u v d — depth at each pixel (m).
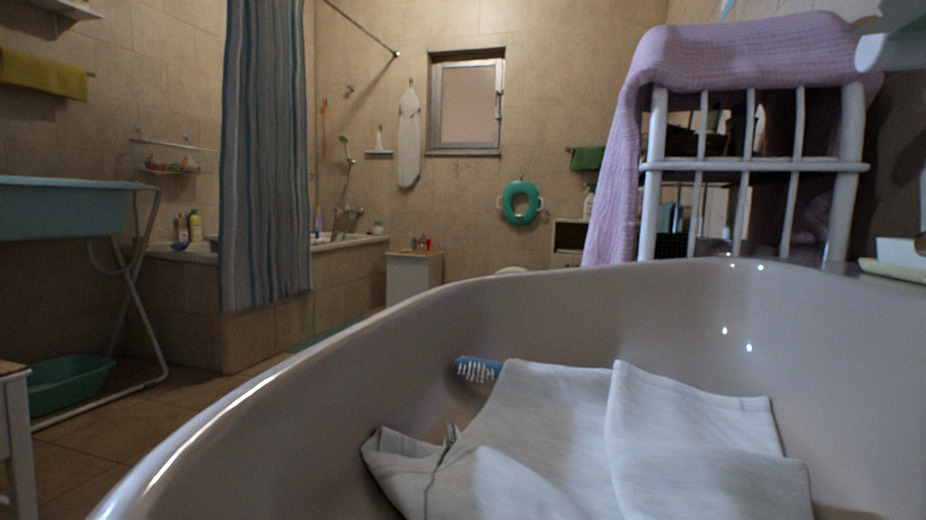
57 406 1.635
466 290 0.530
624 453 0.309
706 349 0.508
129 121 2.149
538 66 2.955
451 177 3.233
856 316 0.347
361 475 0.271
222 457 0.183
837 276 0.386
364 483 0.268
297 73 2.176
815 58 0.523
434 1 3.123
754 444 0.360
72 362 1.863
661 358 0.511
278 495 0.212
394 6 3.219
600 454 0.346
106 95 2.044
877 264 0.386
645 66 0.560
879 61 0.385
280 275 2.198
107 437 1.478
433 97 3.309
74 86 1.841
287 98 2.122
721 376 0.477
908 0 0.315
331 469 0.255
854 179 0.503
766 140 0.797
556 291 0.577
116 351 2.169
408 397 0.360
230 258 1.918
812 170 0.509
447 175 3.241
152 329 2.142
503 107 3.058
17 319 1.791
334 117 3.475
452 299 0.501
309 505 0.227
